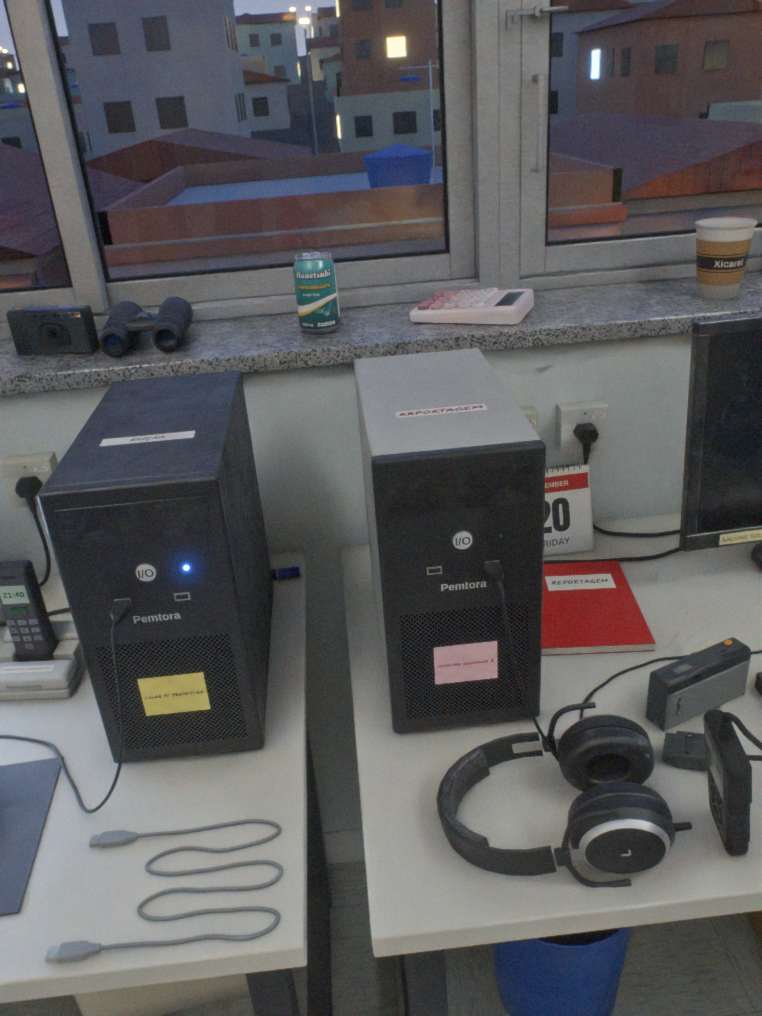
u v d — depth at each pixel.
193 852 0.835
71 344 1.285
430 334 1.247
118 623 0.814
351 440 1.315
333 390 1.275
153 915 0.773
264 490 1.342
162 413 0.969
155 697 0.902
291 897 0.780
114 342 1.245
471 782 0.875
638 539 1.329
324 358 1.227
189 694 0.904
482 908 0.756
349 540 1.396
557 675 1.042
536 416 1.286
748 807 0.736
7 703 1.069
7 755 0.981
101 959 0.737
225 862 0.821
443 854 0.812
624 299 1.355
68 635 1.111
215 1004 1.481
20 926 0.773
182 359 1.220
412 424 0.881
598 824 0.739
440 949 0.828
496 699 0.943
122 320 1.272
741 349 1.034
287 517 1.367
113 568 0.828
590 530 1.299
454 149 1.376
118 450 0.873
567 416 1.290
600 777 0.847
